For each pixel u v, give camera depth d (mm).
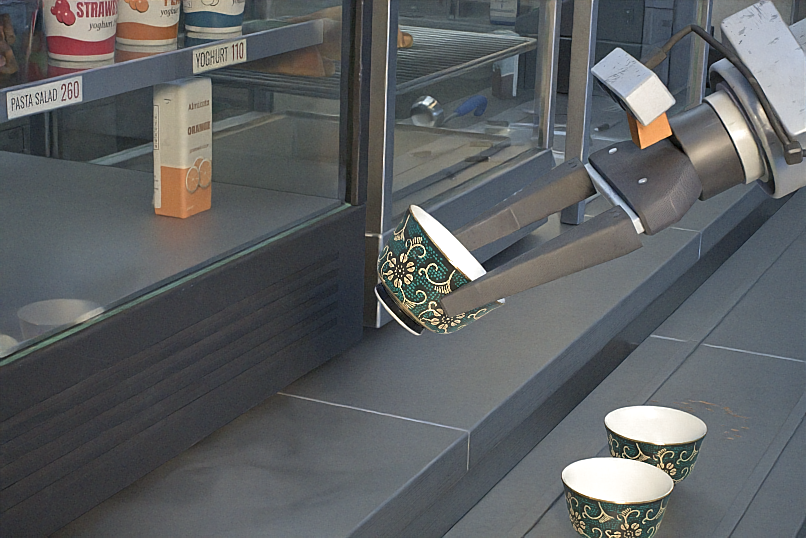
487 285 1004
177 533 1169
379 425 1386
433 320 1032
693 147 1025
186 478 1264
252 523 1190
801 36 1021
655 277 1887
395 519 1255
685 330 1849
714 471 1455
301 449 1329
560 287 1806
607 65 1055
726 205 2214
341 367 1525
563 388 1649
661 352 1771
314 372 1509
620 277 1853
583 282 1828
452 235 1097
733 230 2295
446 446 1346
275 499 1232
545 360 1564
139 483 1252
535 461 1463
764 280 2061
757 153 1026
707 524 1345
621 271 1877
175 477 1265
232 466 1290
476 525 1328
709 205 2210
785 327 1873
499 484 1410
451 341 1610
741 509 1370
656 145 1060
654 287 1890
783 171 1016
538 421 1588
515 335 1636
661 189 995
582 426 1550
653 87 989
